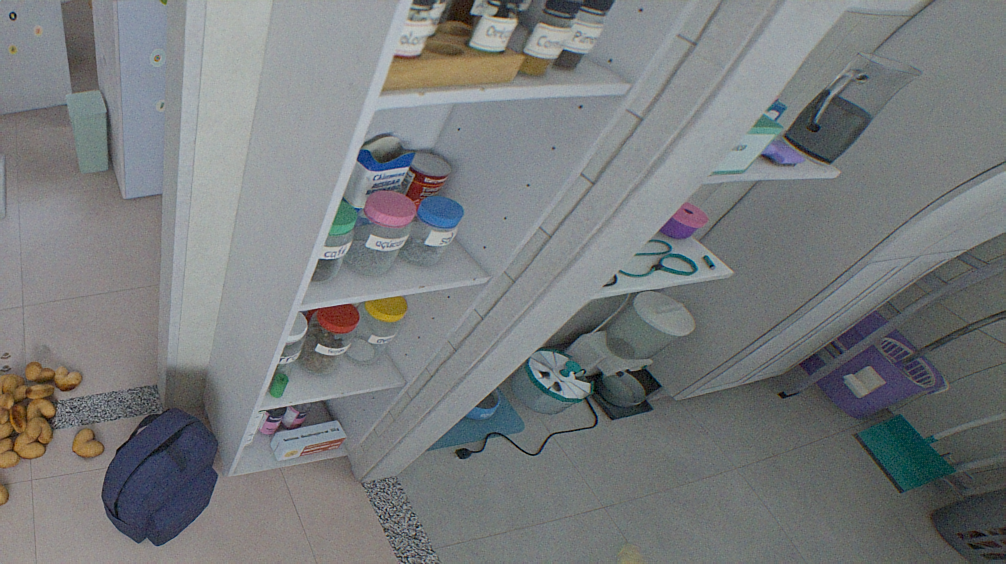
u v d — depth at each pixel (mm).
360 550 1250
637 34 462
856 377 1241
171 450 1058
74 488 1427
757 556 1106
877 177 746
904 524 1065
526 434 1408
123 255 2064
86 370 1695
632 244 616
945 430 1090
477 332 836
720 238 1141
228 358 1148
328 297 756
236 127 777
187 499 1159
